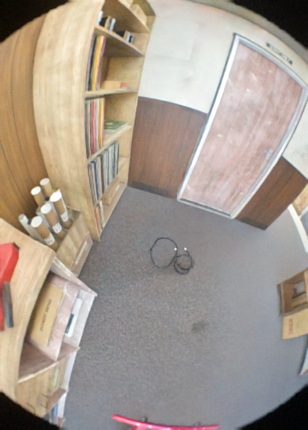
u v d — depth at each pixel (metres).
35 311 0.416
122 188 1.624
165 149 1.326
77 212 0.876
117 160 1.077
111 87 0.566
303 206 2.270
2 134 0.298
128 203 1.603
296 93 0.412
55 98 0.372
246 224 1.772
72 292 0.562
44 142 0.555
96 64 0.325
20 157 0.470
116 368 0.599
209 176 1.488
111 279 1.059
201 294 1.091
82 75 0.303
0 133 0.284
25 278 0.237
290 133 0.736
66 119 0.456
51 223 0.606
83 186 0.755
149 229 1.435
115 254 1.203
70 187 0.783
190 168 1.412
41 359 0.252
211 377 0.564
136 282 1.084
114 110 1.035
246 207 1.591
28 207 0.641
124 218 1.463
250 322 0.916
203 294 1.093
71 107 0.412
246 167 1.264
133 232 1.379
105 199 1.361
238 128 0.998
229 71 0.599
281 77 0.389
